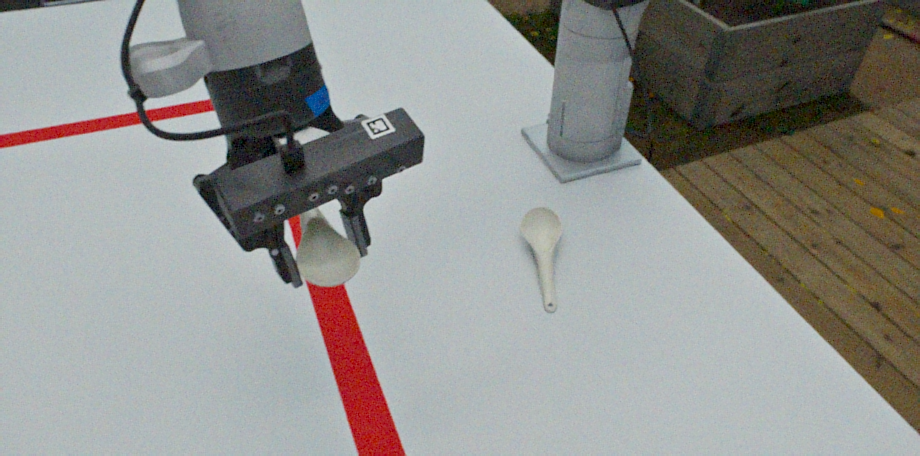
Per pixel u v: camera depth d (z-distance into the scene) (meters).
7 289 0.651
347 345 0.606
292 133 0.333
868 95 2.670
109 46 1.059
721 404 0.564
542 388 0.574
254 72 0.377
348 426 0.542
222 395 0.562
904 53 2.970
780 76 2.436
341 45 1.073
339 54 1.049
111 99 0.932
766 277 1.862
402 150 0.382
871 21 2.451
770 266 1.897
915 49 3.003
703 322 0.635
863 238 1.997
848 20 2.393
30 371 0.577
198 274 0.672
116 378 0.573
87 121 0.887
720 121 2.457
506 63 1.035
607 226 0.741
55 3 1.354
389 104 0.934
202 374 0.578
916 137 2.435
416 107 0.929
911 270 1.894
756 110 2.508
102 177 0.793
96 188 0.776
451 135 0.876
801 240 1.983
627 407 0.561
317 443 0.530
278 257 0.456
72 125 0.879
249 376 0.578
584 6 0.681
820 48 2.429
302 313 0.634
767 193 2.158
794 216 2.070
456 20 1.155
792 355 0.606
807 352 0.609
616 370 0.590
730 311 0.646
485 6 1.204
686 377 0.585
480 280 0.673
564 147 0.813
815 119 2.525
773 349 0.611
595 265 0.692
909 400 1.556
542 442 0.534
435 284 0.667
